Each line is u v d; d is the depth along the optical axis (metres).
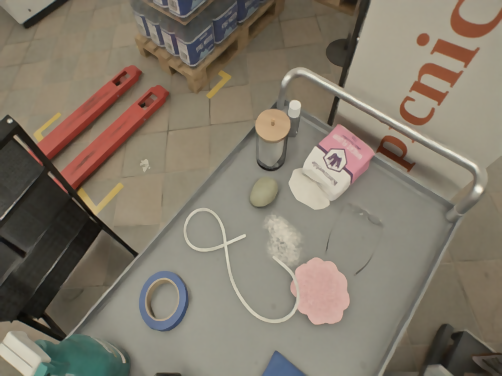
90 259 1.650
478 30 0.502
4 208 0.748
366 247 0.604
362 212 0.624
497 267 1.335
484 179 0.541
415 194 0.641
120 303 0.625
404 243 0.597
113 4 2.880
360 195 0.658
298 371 0.511
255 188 0.647
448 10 0.515
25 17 2.806
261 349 0.548
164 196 1.769
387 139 0.778
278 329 0.559
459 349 1.108
